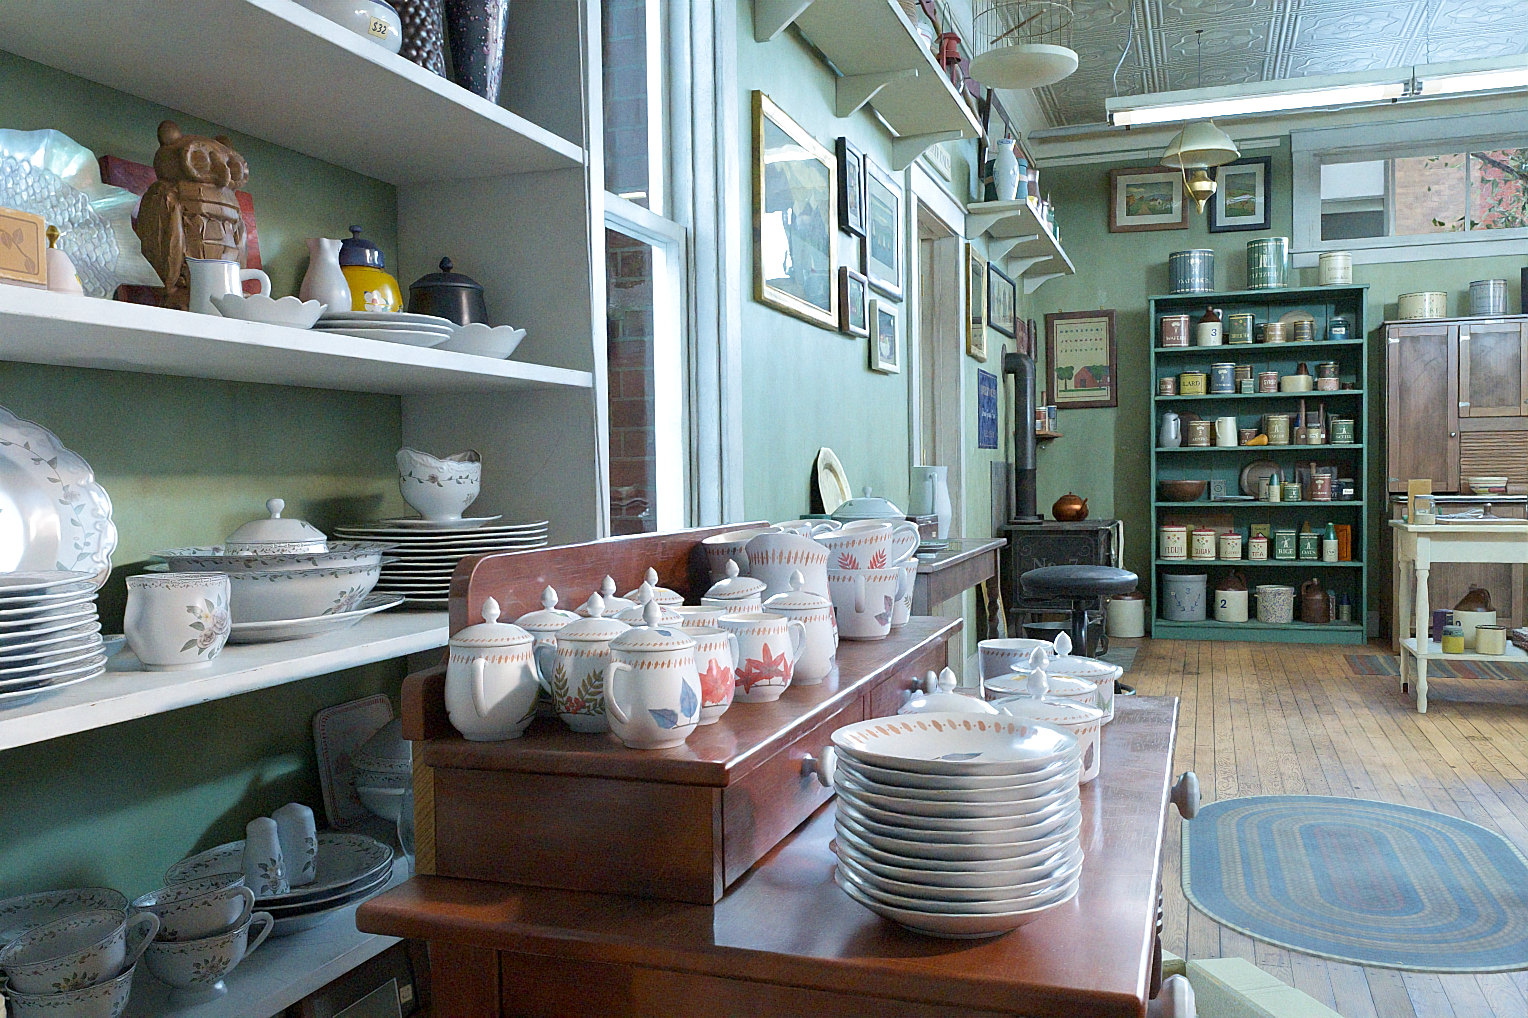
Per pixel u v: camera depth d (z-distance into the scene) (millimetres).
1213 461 7600
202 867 1240
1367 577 7381
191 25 1086
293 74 1221
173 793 1329
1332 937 2686
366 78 1237
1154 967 1408
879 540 1264
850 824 736
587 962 742
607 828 788
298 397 1513
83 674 909
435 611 1449
